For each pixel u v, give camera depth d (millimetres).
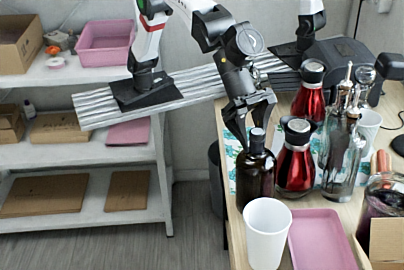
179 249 1996
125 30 1769
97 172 2258
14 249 2044
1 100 2011
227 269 1896
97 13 1804
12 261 1988
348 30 1879
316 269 828
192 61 1956
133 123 1914
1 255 2019
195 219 2143
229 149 1145
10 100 2035
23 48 1556
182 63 1960
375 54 1619
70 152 1788
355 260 808
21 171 2297
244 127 817
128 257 1972
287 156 926
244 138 832
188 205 2224
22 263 1976
